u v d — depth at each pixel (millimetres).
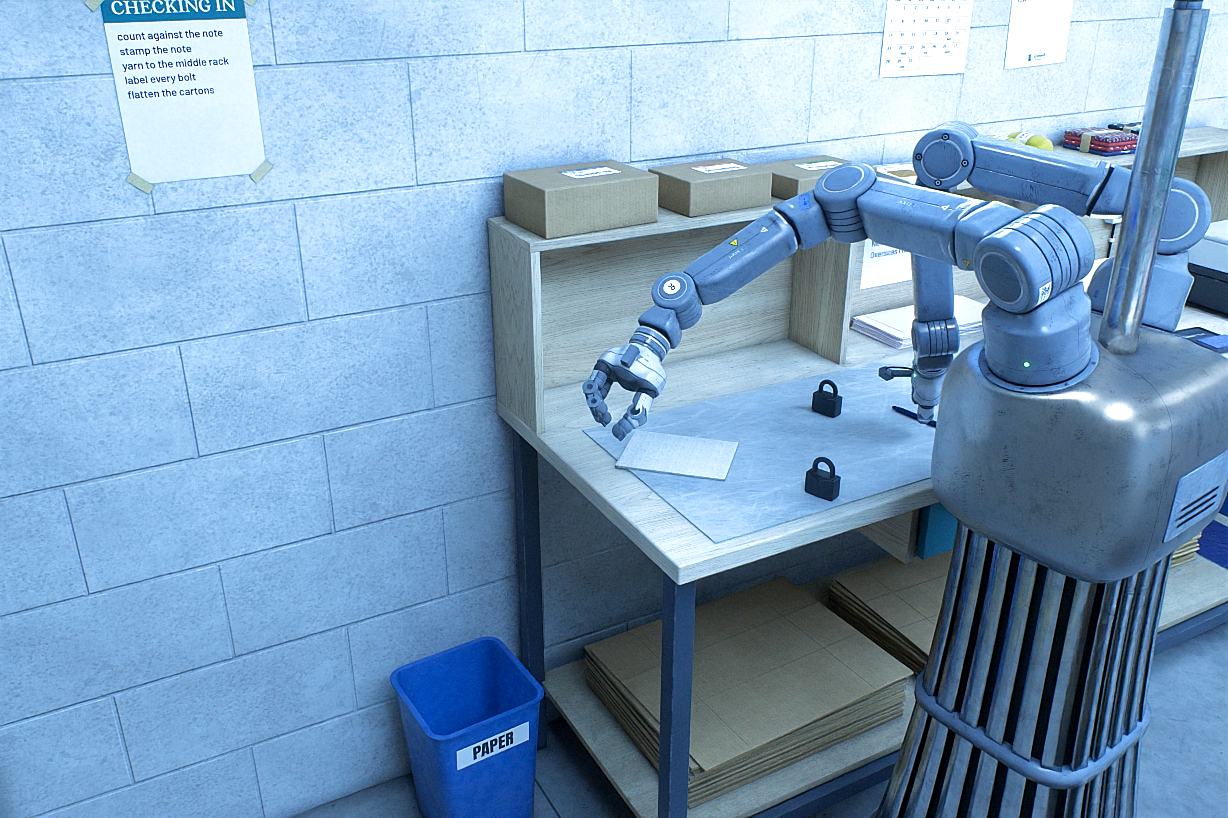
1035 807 1656
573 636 2535
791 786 2144
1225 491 1540
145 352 1815
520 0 1911
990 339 1441
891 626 2513
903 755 1868
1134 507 1390
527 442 2177
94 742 2030
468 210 2009
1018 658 1614
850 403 2156
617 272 2203
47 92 1607
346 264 1931
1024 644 1626
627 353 1562
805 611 2504
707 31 2119
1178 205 1525
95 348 1773
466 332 2100
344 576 2167
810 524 1725
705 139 2209
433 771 2117
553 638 2506
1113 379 1413
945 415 1569
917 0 2344
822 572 2897
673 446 1963
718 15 2118
